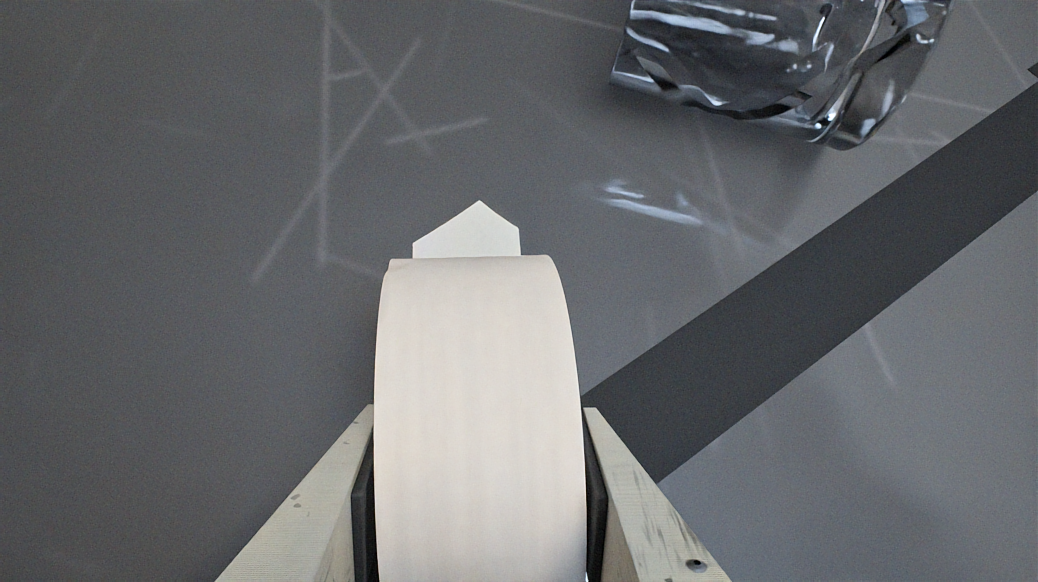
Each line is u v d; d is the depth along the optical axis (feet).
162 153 0.764
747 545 0.644
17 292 0.687
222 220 0.737
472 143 0.801
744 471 0.671
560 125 0.822
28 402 0.645
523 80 0.845
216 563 0.602
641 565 0.292
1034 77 0.916
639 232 0.771
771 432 0.689
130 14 0.840
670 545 0.307
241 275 0.713
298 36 0.845
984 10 0.961
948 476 0.685
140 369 0.666
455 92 0.829
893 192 0.819
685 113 0.844
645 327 0.725
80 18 0.832
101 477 0.623
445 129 0.806
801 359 0.723
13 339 0.668
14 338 0.668
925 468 0.687
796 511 0.660
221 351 0.679
